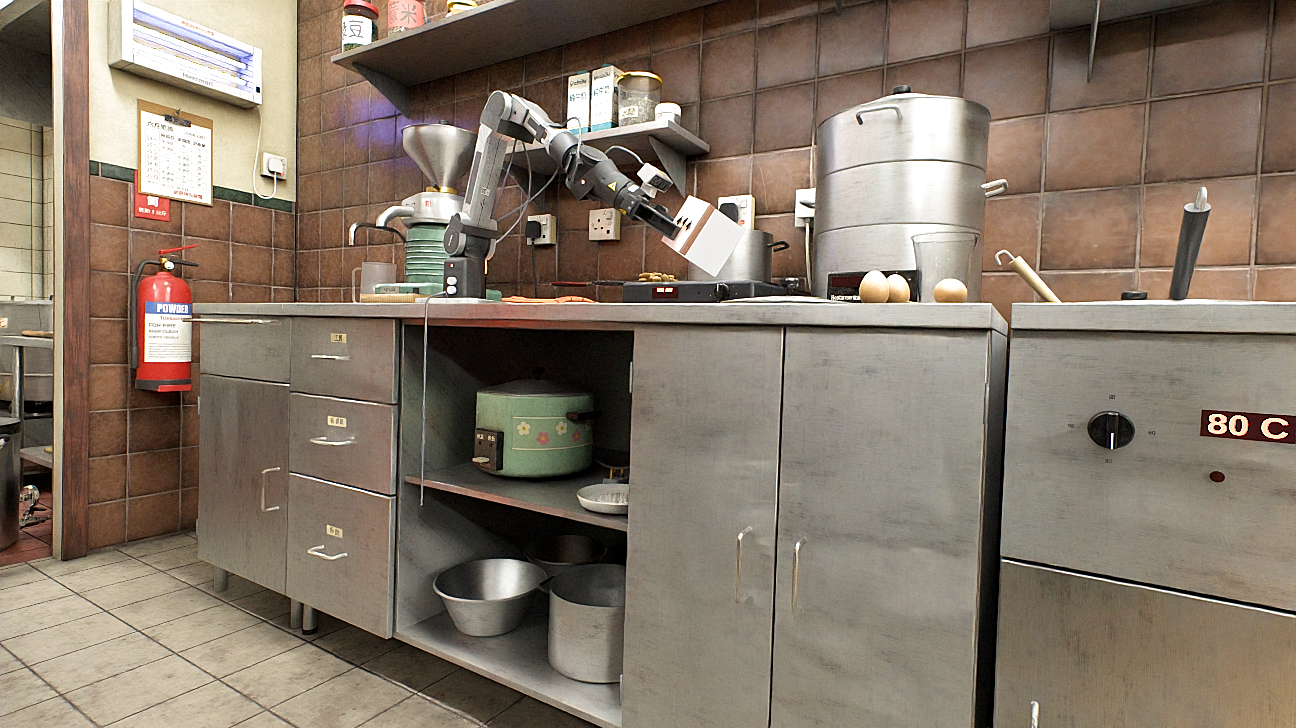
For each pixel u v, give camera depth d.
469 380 1.529
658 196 1.701
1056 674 0.731
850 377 0.848
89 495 2.088
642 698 1.028
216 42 2.267
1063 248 1.225
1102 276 1.194
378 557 1.386
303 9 2.565
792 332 0.890
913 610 0.810
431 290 1.689
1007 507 0.754
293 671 1.424
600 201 1.805
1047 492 0.733
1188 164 1.129
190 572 1.970
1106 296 1.191
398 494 1.376
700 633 0.971
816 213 1.198
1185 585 0.671
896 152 1.053
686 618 0.984
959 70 1.318
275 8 2.517
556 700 1.147
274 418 1.601
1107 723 0.707
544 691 1.173
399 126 2.262
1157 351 0.680
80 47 2.013
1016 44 1.264
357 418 1.421
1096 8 1.090
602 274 1.801
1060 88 1.226
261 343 1.630
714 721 0.960
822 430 0.869
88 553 2.096
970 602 0.776
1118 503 0.699
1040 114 1.245
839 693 0.861
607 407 1.786
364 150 2.370
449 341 1.471
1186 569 0.670
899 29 1.378
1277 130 1.071
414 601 1.420
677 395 0.988
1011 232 1.270
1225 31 1.104
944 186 1.046
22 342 2.506
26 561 2.028
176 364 2.132
